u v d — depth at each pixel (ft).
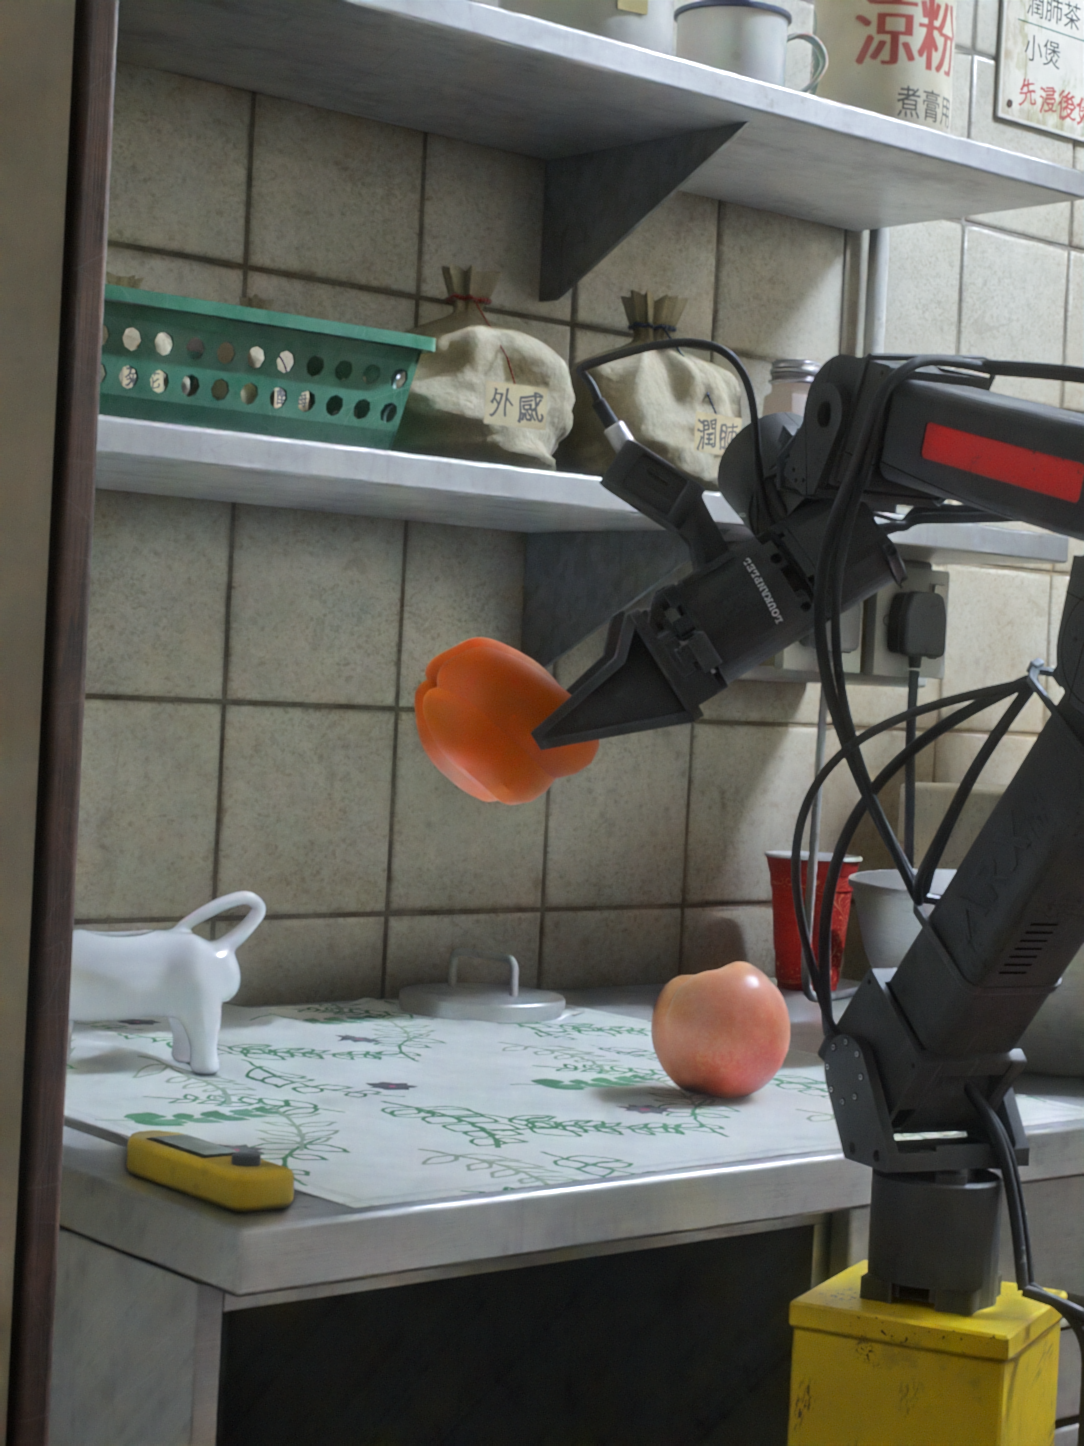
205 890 5.695
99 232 2.282
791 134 5.820
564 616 6.142
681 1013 4.704
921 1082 3.744
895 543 5.976
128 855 5.560
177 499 5.602
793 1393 3.772
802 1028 5.869
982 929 3.620
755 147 5.978
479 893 6.223
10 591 2.239
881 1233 3.799
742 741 6.803
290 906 5.850
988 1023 3.723
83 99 2.268
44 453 2.255
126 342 4.923
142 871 5.585
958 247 7.294
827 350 6.954
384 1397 5.297
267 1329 5.634
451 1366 5.129
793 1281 4.407
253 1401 5.668
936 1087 3.799
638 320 5.880
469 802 6.189
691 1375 4.594
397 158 5.960
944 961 3.689
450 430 5.374
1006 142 7.415
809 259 6.892
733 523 5.615
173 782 5.627
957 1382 3.658
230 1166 3.601
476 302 5.594
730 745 6.773
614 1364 4.754
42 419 2.253
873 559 4.083
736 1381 4.506
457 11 5.042
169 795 5.622
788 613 4.083
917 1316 3.711
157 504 5.569
